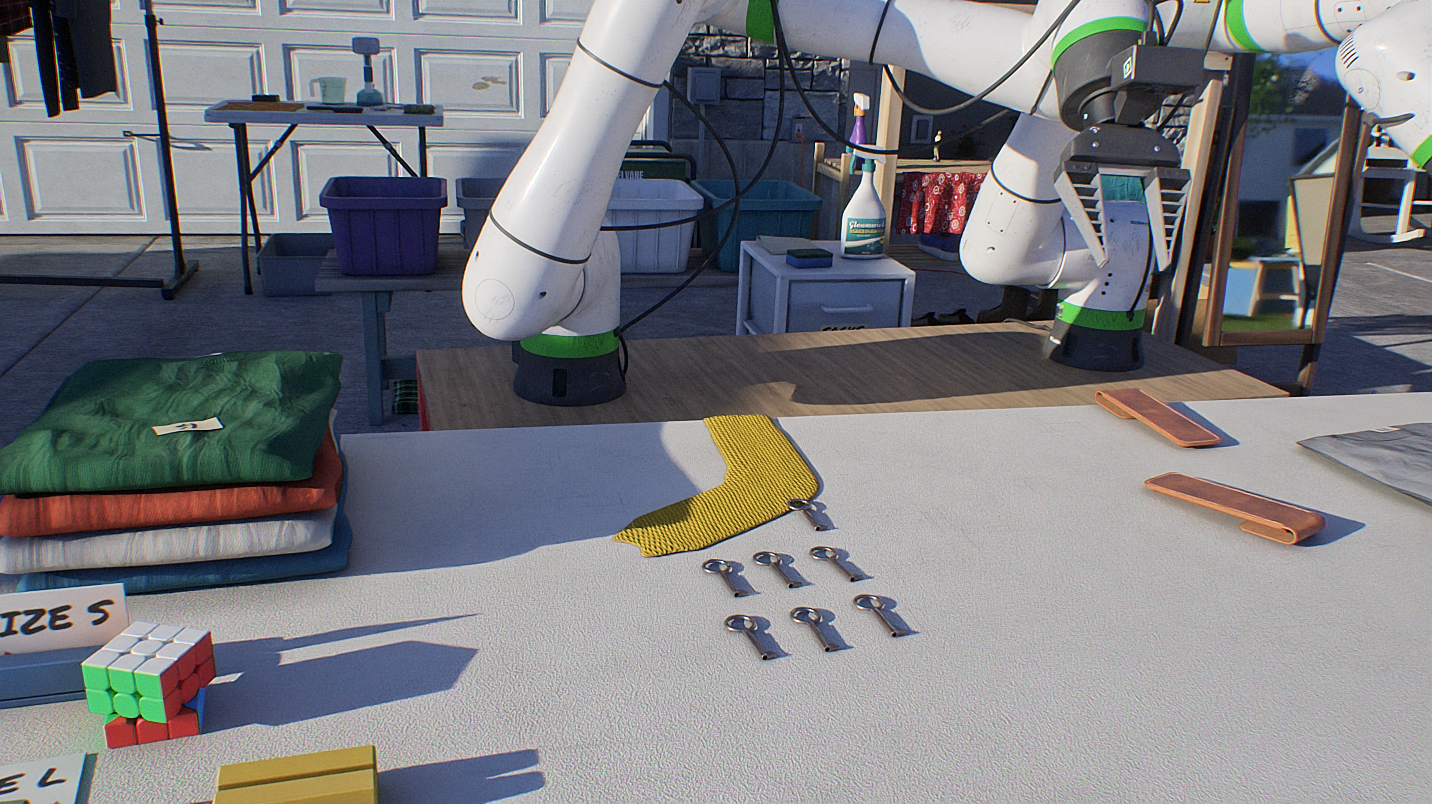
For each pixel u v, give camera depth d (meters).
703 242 3.644
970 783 0.736
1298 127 3.163
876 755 0.759
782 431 1.330
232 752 0.734
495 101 5.750
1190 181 1.081
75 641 0.785
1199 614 0.959
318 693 0.799
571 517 1.086
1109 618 0.947
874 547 1.053
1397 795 0.743
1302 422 1.439
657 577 0.981
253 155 5.585
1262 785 0.747
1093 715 0.814
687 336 4.335
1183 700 0.837
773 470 1.206
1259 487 1.230
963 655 0.882
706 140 5.688
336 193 3.368
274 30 5.417
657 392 1.574
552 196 1.240
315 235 5.033
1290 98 3.136
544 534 1.050
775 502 1.129
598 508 1.108
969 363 1.768
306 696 0.795
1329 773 0.762
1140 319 1.759
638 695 0.813
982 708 0.816
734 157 5.740
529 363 1.515
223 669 0.822
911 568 1.016
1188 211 3.143
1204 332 3.262
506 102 5.763
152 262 5.096
